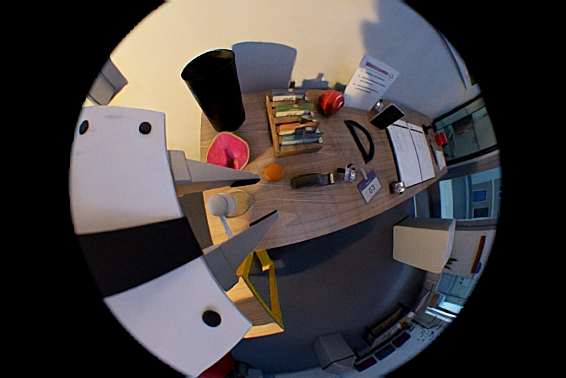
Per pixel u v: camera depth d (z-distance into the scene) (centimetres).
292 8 10.3
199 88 15.7
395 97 43.1
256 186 32.7
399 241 124.0
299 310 110.6
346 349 64.8
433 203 156.2
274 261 116.4
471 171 57.3
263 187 32.9
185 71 14.3
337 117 38.6
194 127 46.1
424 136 46.9
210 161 26.7
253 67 27.4
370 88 30.1
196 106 35.1
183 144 55.3
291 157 34.7
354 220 35.0
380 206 36.8
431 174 43.8
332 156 36.4
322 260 122.2
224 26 12.2
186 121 40.3
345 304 117.4
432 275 118.8
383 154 39.6
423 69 18.3
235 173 9.7
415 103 44.3
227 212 17.2
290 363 84.3
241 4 7.4
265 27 15.3
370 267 127.9
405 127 43.3
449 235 52.7
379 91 30.5
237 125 32.1
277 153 30.8
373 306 120.7
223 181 8.4
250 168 33.0
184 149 60.4
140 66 8.7
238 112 28.1
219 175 8.1
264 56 24.4
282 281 114.3
